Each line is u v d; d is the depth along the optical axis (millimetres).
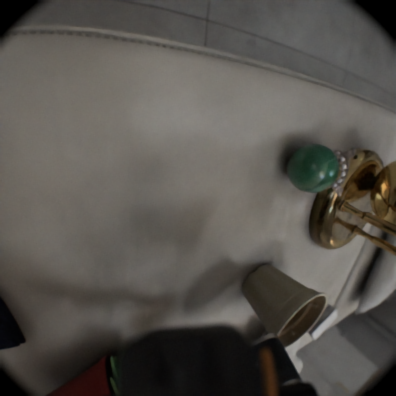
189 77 176
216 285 288
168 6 644
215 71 186
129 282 221
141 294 235
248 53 831
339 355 1688
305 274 398
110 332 237
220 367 66
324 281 460
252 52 837
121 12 597
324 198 298
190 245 239
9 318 172
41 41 126
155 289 241
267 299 271
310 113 251
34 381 216
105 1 564
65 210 166
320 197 303
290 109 235
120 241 198
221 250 265
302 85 238
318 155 216
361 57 1132
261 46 842
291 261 353
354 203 322
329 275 460
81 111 148
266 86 213
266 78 213
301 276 394
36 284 177
